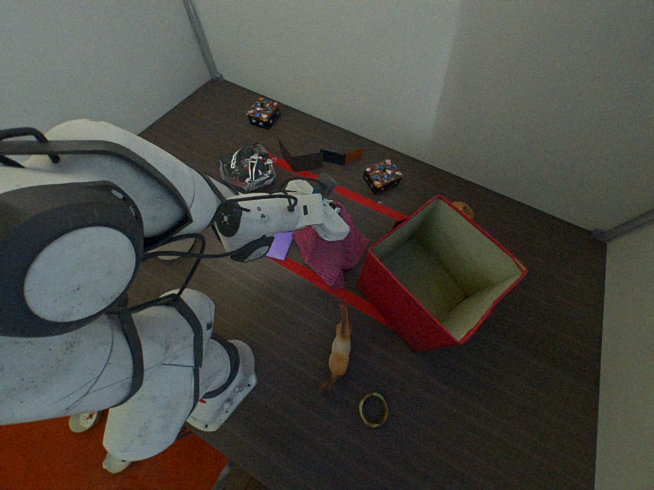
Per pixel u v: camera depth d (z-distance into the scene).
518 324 0.829
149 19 0.975
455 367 0.764
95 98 0.938
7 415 0.207
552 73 0.697
